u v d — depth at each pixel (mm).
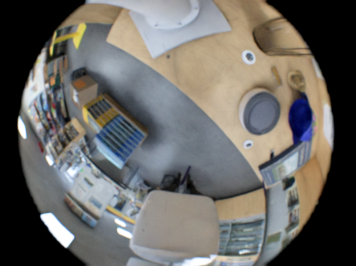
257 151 260
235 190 1899
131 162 2518
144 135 1393
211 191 2201
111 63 958
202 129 1200
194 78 206
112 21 120
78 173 4111
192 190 148
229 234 1219
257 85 159
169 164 1912
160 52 175
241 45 119
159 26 125
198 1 64
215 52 153
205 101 232
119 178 2551
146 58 201
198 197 122
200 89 218
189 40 146
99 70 1062
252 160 289
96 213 1470
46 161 1212
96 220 1252
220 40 131
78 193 1427
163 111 1217
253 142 248
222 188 1967
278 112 141
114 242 1049
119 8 80
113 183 1856
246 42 109
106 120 1116
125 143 1146
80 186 1588
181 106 1103
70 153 2342
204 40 142
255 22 57
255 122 183
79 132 2447
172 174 2146
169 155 1725
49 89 983
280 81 117
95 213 1449
